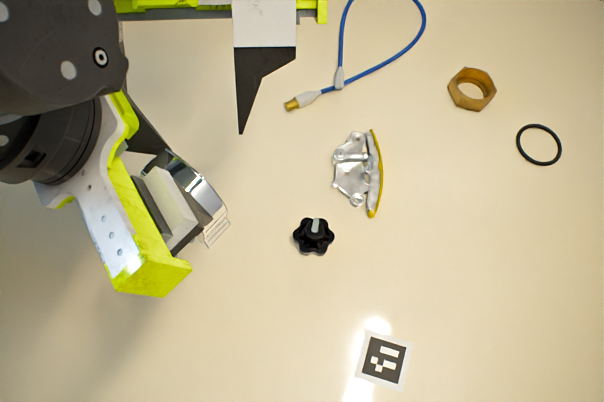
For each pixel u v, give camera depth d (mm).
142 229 250
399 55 711
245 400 527
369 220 614
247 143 649
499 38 740
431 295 580
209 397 527
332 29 731
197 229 281
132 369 534
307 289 577
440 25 744
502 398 538
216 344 549
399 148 656
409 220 616
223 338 552
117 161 279
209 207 349
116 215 244
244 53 325
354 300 575
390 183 635
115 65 193
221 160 638
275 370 541
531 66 722
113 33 193
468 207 627
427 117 677
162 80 683
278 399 529
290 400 529
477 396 538
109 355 539
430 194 632
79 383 526
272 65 331
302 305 570
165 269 244
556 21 761
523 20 758
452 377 545
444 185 637
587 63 730
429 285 585
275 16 314
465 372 547
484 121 679
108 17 191
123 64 197
